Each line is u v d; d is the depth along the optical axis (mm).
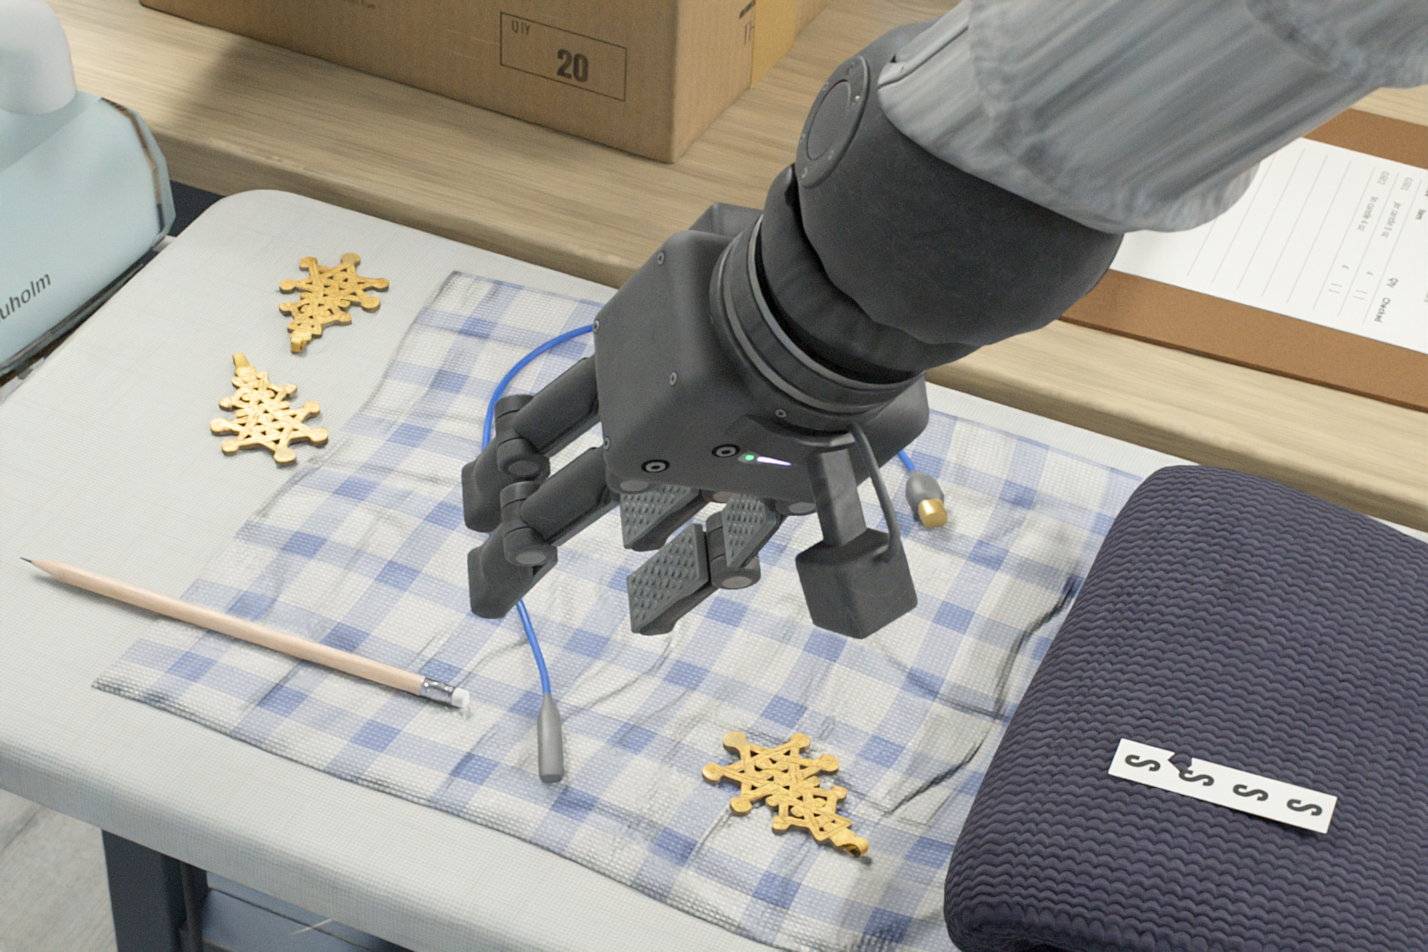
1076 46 684
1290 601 1080
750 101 1441
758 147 1409
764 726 1101
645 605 979
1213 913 967
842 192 766
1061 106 696
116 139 1309
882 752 1093
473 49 1407
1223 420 1260
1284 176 1405
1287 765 1020
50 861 2261
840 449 858
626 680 1117
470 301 1300
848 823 1059
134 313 1286
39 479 1195
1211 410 1265
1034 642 1144
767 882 1038
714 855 1048
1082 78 686
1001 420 1254
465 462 1214
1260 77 653
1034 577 1174
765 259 812
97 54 1451
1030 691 1065
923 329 784
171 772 1069
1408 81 640
